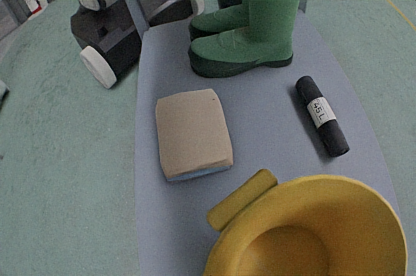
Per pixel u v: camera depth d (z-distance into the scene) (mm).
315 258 373
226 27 599
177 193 476
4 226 640
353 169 449
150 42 721
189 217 449
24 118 910
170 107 517
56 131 830
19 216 661
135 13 682
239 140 516
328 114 464
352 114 512
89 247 598
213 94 522
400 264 175
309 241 391
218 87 592
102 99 870
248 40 522
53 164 756
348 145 432
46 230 630
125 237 609
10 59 1310
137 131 559
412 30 929
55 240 612
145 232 442
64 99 912
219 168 460
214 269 221
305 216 354
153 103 593
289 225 413
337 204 281
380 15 996
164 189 483
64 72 1012
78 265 569
